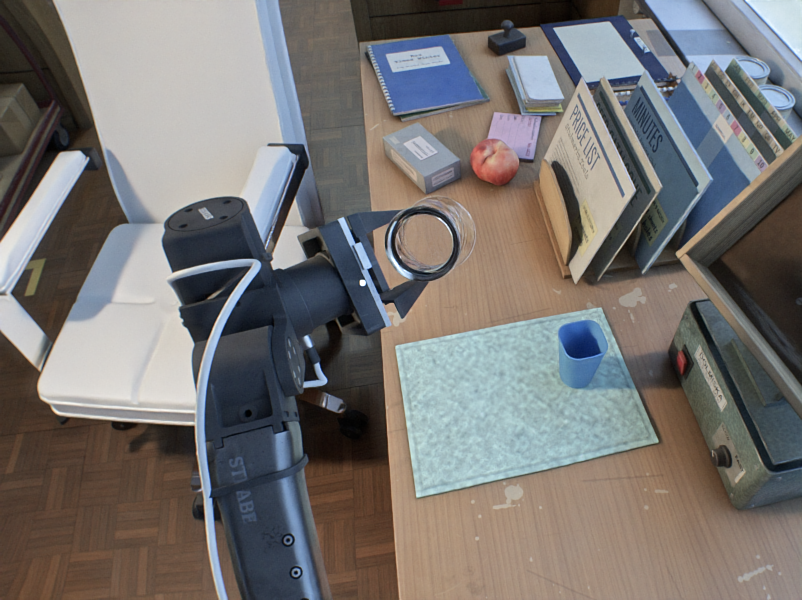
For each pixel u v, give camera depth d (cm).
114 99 126.9
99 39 117.9
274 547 37.7
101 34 117.2
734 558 75.2
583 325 85.8
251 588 37.0
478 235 109.8
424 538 76.4
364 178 227.5
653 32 155.9
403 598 72.0
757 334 71.7
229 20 117.0
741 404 87.2
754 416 72.0
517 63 137.9
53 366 118.8
